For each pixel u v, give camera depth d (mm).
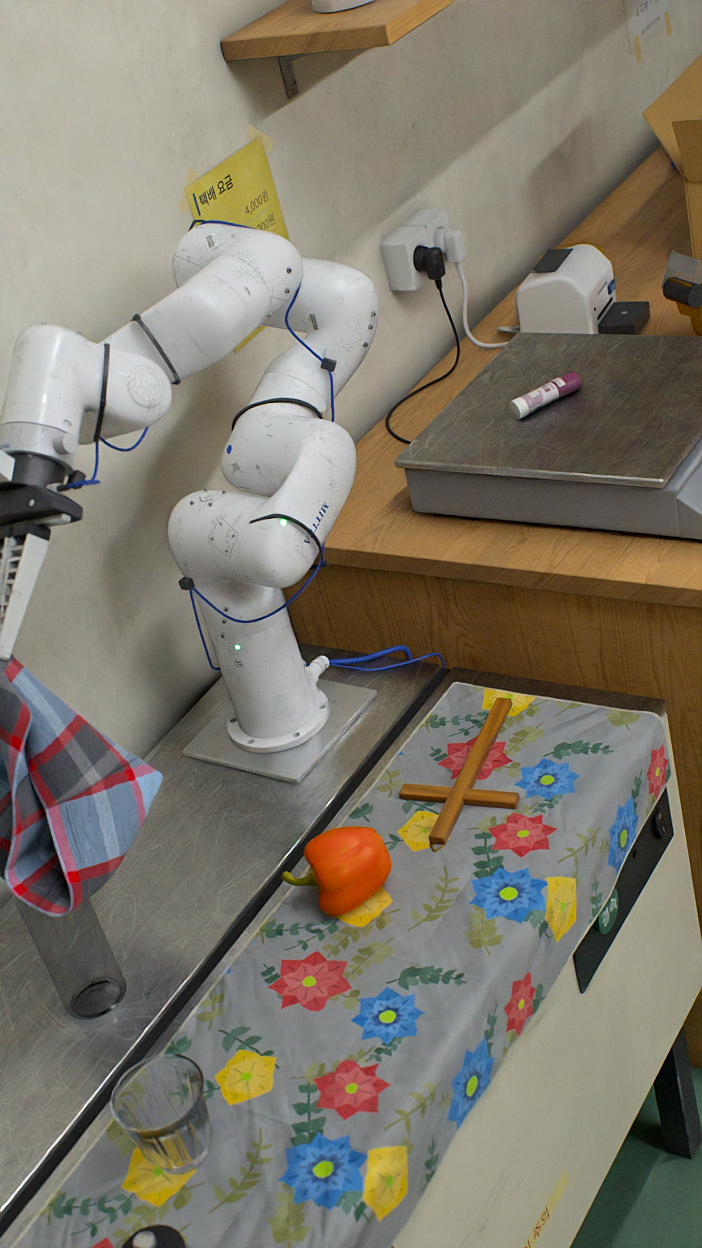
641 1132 2216
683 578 1780
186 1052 1515
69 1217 1387
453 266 2454
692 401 1927
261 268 1664
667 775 1797
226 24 1937
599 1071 1758
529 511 1931
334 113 2145
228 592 1776
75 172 1756
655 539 1860
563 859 1609
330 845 1601
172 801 1847
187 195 1915
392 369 2345
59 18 1707
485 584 1943
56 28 1706
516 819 1677
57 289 1755
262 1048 1497
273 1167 1380
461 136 2425
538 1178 1654
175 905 1695
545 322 2327
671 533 1839
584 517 1892
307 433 1718
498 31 2478
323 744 1855
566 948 1615
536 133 2621
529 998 1557
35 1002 1623
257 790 1826
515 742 1786
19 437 1464
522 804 1695
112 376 1511
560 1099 1677
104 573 1877
